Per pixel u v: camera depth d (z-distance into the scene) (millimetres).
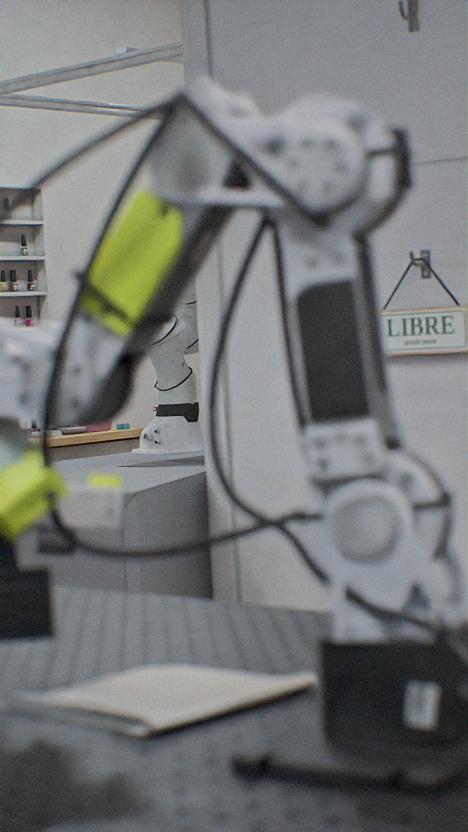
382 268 2512
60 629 1359
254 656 1201
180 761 913
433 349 2432
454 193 2415
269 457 2693
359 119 878
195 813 811
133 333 931
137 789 860
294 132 880
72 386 923
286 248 896
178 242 909
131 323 920
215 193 895
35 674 1177
